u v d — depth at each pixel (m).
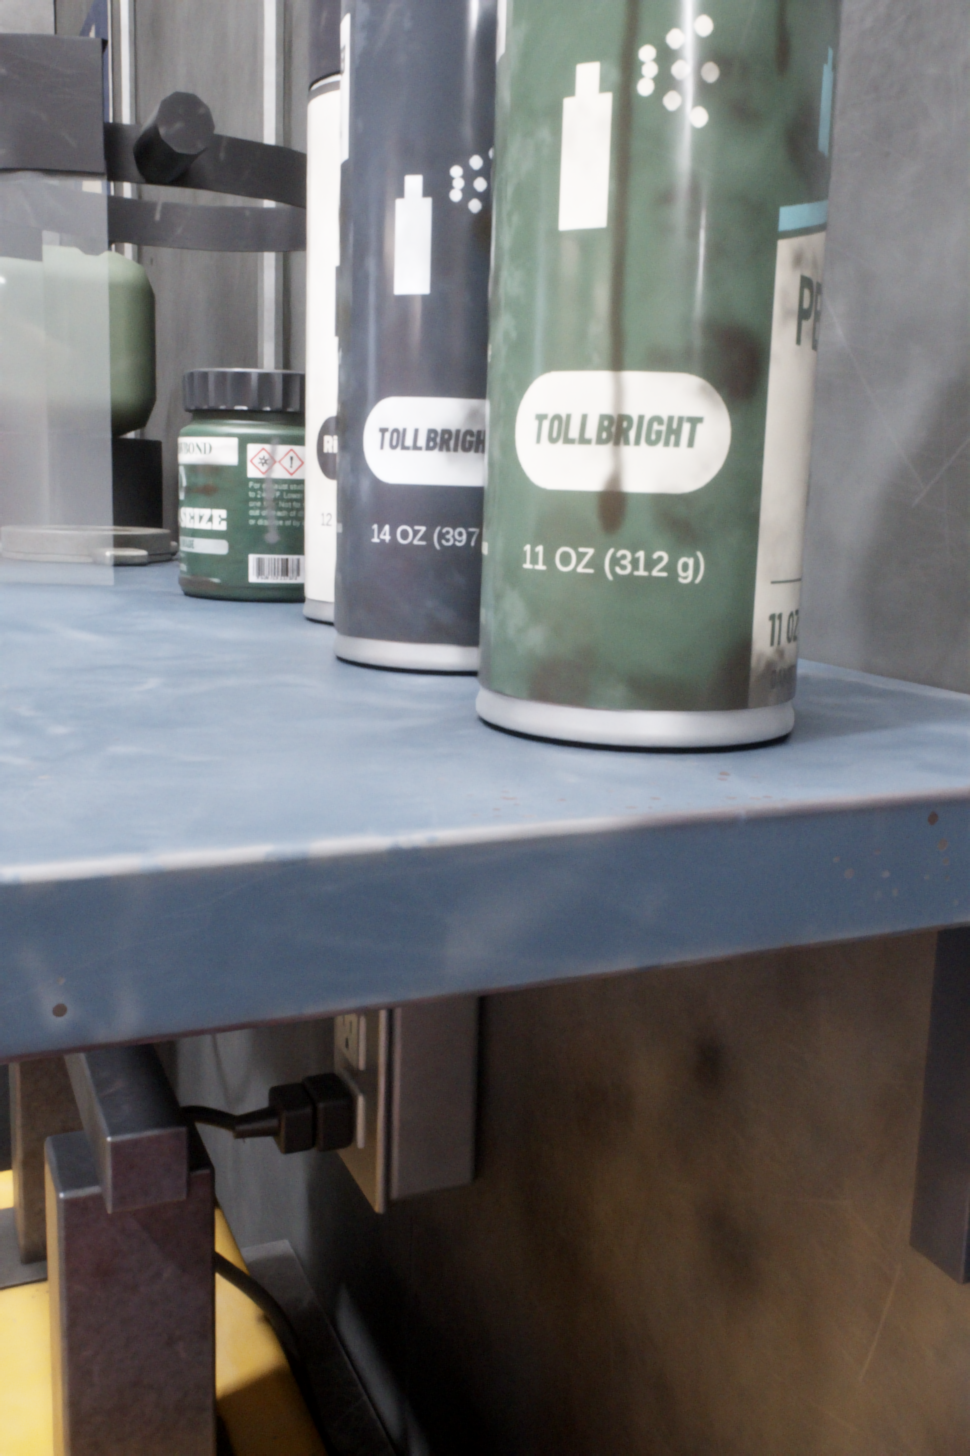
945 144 0.337
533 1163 0.592
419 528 0.326
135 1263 0.507
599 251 0.229
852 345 0.373
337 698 0.291
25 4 2.006
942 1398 0.357
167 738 0.241
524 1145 0.600
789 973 0.412
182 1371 0.523
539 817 0.193
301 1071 0.953
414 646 0.331
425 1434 0.739
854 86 0.367
